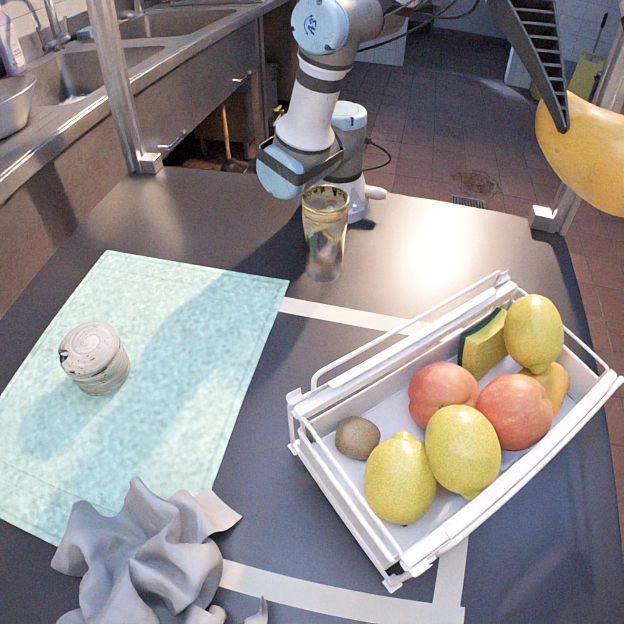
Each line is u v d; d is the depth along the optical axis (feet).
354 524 1.320
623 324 5.260
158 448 1.637
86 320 2.085
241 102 7.016
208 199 2.825
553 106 0.771
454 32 15.383
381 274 2.344
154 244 2.511
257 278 2.296
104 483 1.518
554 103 0.763
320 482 1.455
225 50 4.974
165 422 1.718
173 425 1.710
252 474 1.593
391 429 1.614
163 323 2.080
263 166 2.110
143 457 1.606
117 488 1.509
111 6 2.206
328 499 1.468
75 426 1.679
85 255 2.450
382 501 1.260
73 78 4.518
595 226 6.786
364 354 1.985
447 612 1.230
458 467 1.188
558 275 2.362
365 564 1.361
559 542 1.368
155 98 3.819
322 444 1.272
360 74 11.475
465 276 2.342
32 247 2.722
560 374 1.564
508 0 0.732
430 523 1.361
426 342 1.544
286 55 8.163
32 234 2.697
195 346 1.989
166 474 1.563
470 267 2.393
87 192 3.209
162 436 1.674
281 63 8.319
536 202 7.196
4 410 1.702
